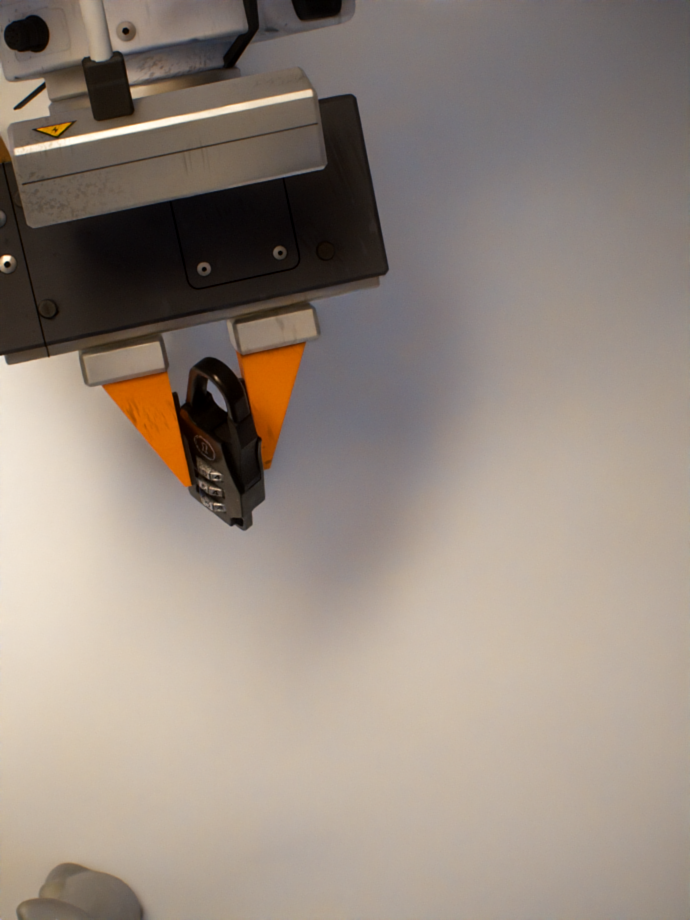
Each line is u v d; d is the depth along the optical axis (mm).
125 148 538
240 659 801
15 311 608
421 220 840
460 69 854
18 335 609
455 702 801
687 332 835
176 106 545
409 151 846
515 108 851
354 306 831
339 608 807
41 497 811
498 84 853
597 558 815
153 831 786
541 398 827
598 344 832
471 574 811
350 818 790
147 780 790
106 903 740
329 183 614
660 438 826
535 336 832
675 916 788
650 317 836
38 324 609
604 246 841
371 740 797
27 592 803
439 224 840
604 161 848
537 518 817
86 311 611
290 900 783
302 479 816
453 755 797
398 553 812
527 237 840
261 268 616
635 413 827
